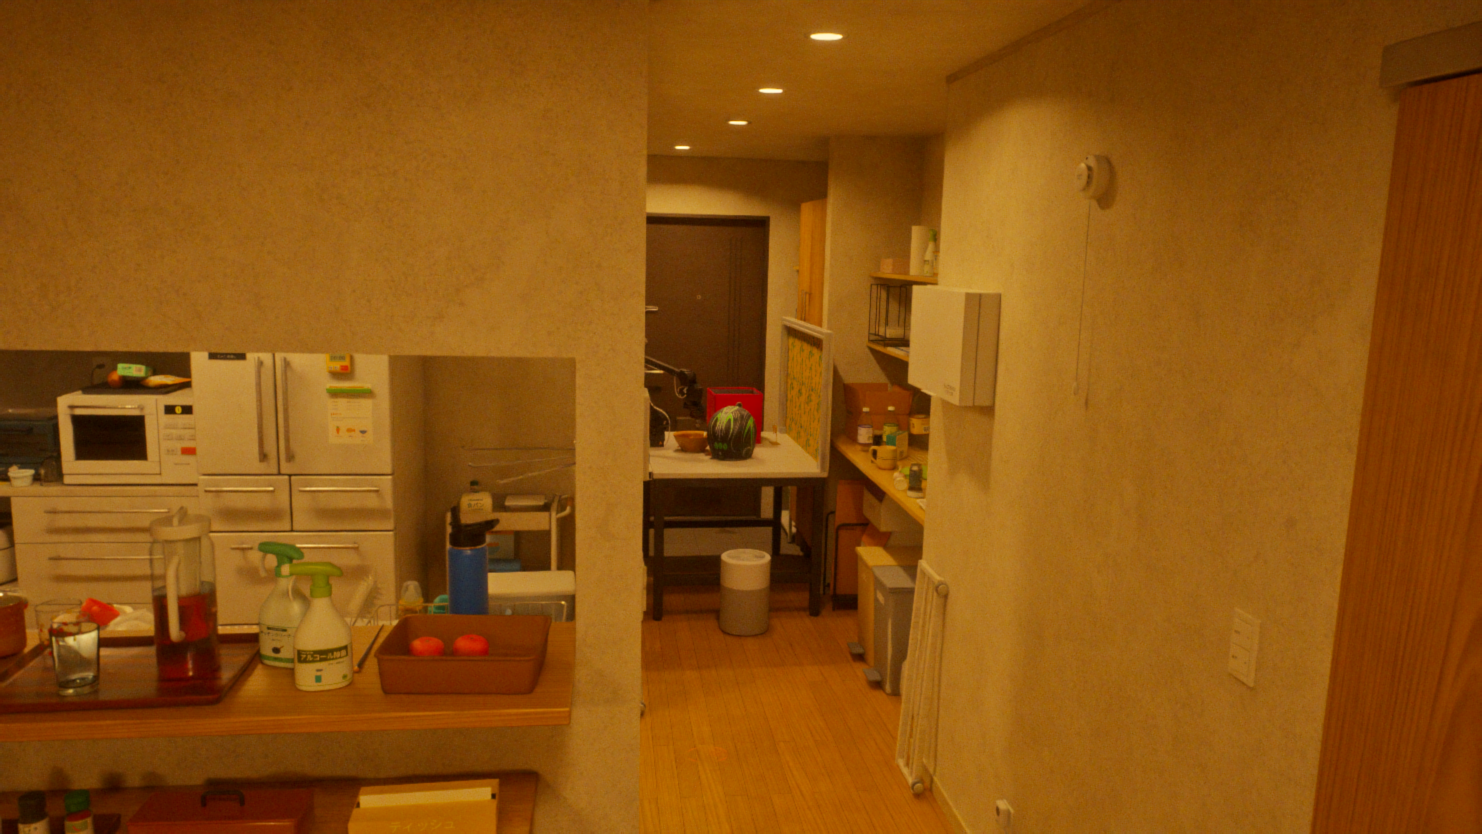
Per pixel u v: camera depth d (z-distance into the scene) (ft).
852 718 13.415
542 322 5.929
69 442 12.253
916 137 17.164
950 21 8.603
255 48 5.518
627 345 6.009
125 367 12.645
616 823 6.473
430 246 5.788
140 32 5.438
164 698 5.303
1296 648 5.523
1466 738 4.246
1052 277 8.606
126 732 5.193
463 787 5.836
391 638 5.789
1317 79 5.389
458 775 6.289
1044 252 8.768
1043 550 8.746
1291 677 5.562
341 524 11.982
